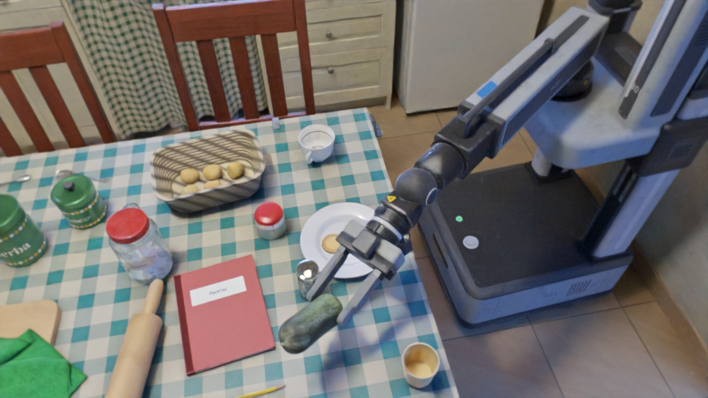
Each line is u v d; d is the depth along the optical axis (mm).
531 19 2140
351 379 895
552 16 2191
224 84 2251
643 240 1831
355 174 1207
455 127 936
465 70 2279
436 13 2038
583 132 1153
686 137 1174
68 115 1405
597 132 1152
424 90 2323
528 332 1740
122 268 1056
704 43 992
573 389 1614
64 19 1869
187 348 927
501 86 974
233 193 1126
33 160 1267
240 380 899
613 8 1332
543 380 1635
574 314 1778
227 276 1023
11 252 1025
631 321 1756
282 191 1179
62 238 1110
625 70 1277
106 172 1233
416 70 2231
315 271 942
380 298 995
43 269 1060
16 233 1007
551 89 1084
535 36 2359
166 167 1184
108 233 924
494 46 2209
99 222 1131
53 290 1027
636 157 1251
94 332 966
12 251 1024
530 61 1023
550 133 1172
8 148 1433
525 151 2292
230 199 1145
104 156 1269
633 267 1892
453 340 1729
